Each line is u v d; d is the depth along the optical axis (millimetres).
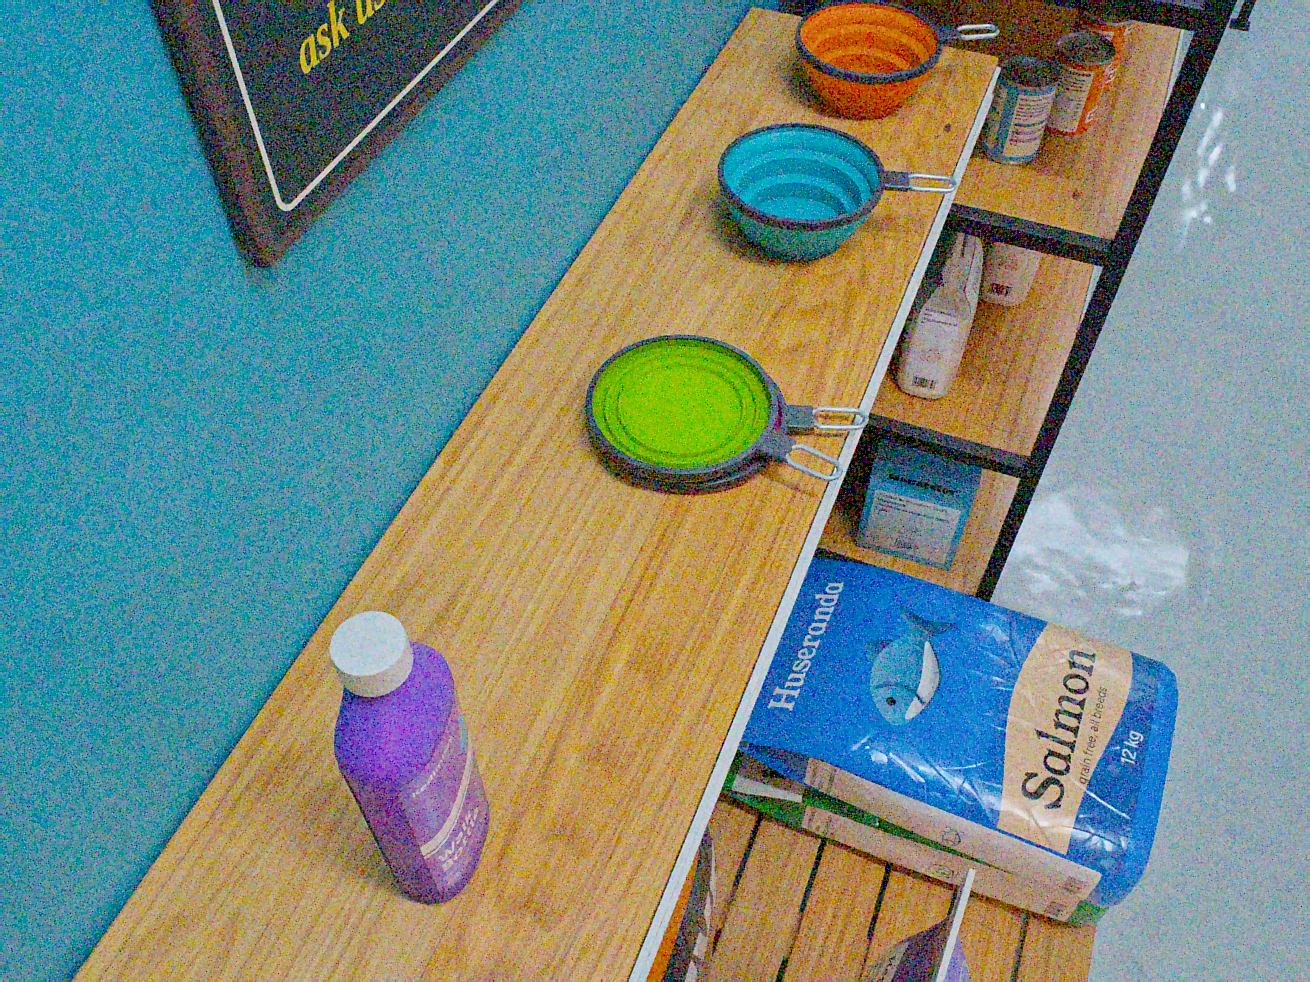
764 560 739
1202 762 1903
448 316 756
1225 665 2021
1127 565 2158
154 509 532
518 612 713
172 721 596
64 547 484
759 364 813
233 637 627
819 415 820
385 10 561
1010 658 1541
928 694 1503
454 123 688
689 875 1125
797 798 1600
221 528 586
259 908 596
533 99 779
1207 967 1695
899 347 1813
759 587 725
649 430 783
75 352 457
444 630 704
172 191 482
